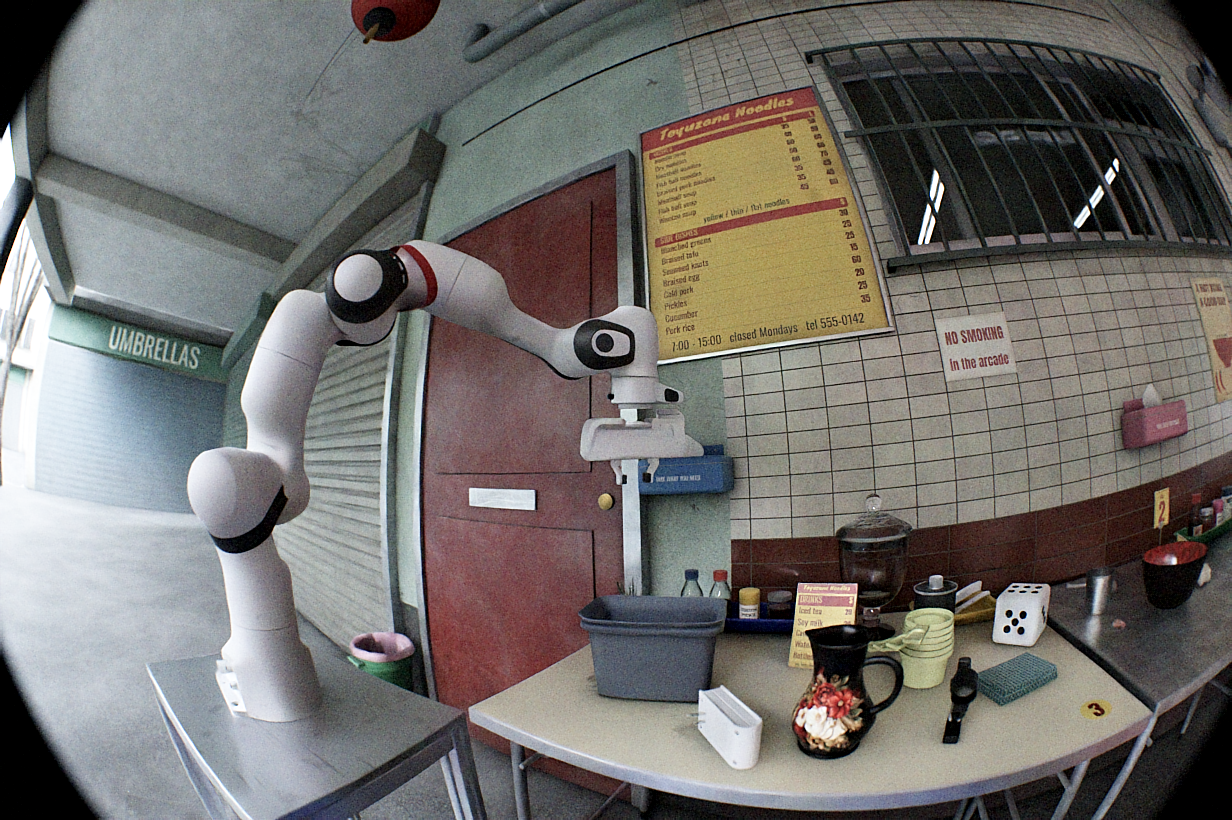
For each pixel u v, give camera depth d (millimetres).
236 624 333
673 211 1179
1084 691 191
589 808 850
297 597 2148
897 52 878
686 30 1309
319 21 1159
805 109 1018
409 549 1533
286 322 435
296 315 445
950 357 770
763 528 928
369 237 2226
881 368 854
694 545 1000
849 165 942
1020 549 616
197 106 1221
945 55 761
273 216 2703
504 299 645
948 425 758
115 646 598
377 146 2301
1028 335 673
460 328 1499
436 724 431
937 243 850
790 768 307
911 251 840
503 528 1244
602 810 624
